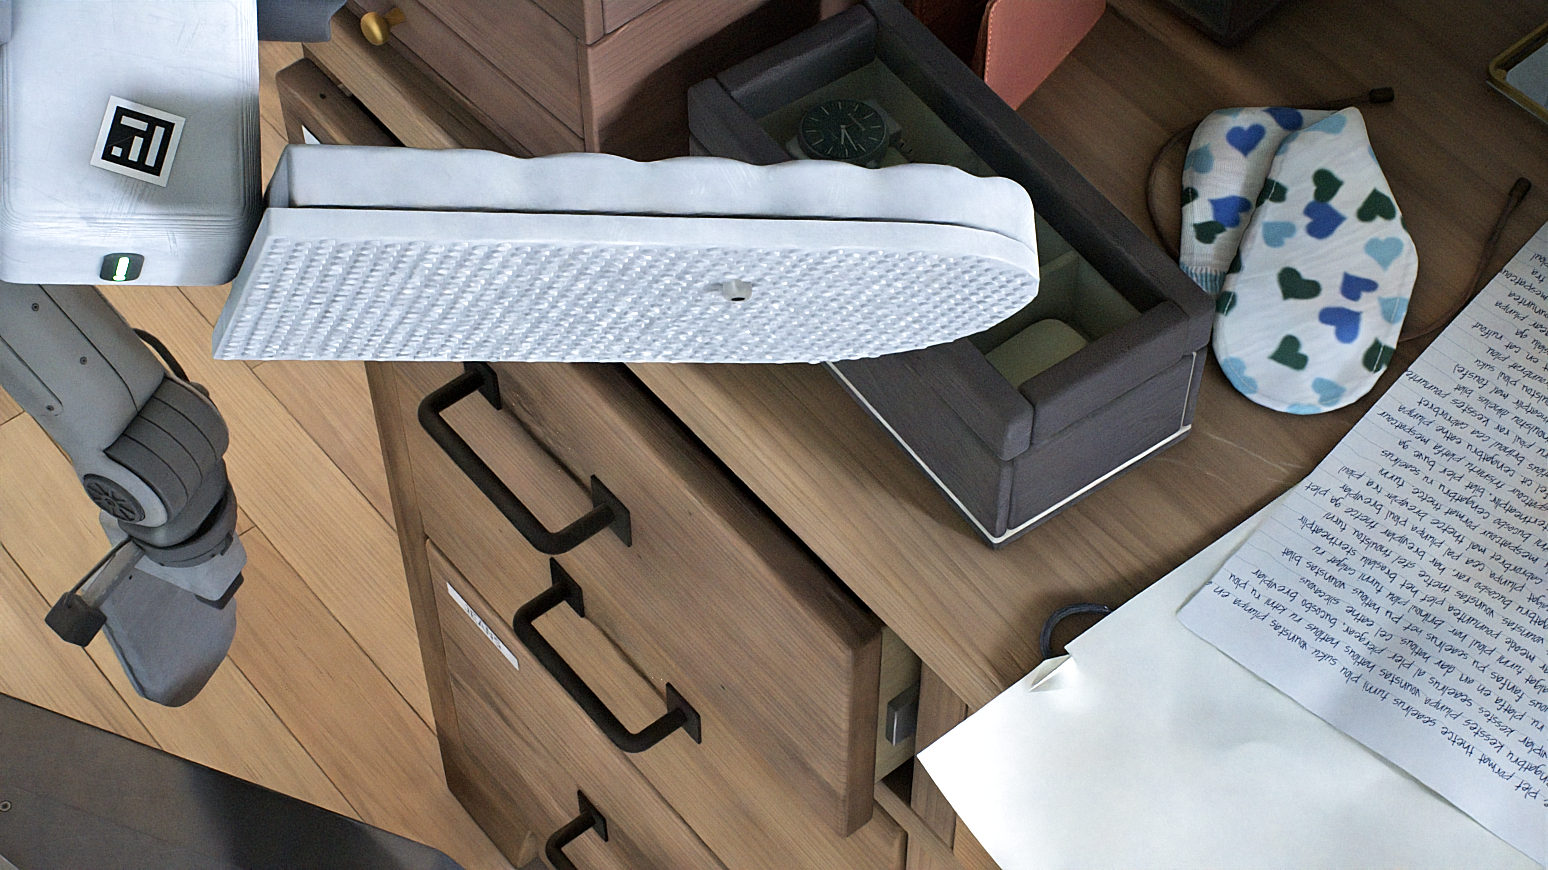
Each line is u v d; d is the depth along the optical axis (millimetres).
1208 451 1094
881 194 537
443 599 1705
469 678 1755
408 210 505
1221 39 1228
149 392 1577
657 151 1155
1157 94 1218
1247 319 1128
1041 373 1010
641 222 517
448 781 1967
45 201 510
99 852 1679
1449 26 1245
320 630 2069
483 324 566
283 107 1330
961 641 1039
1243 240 1157
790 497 1091
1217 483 1084
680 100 1144
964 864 1223
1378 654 1029
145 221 516
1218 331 1126
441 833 1961
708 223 521
